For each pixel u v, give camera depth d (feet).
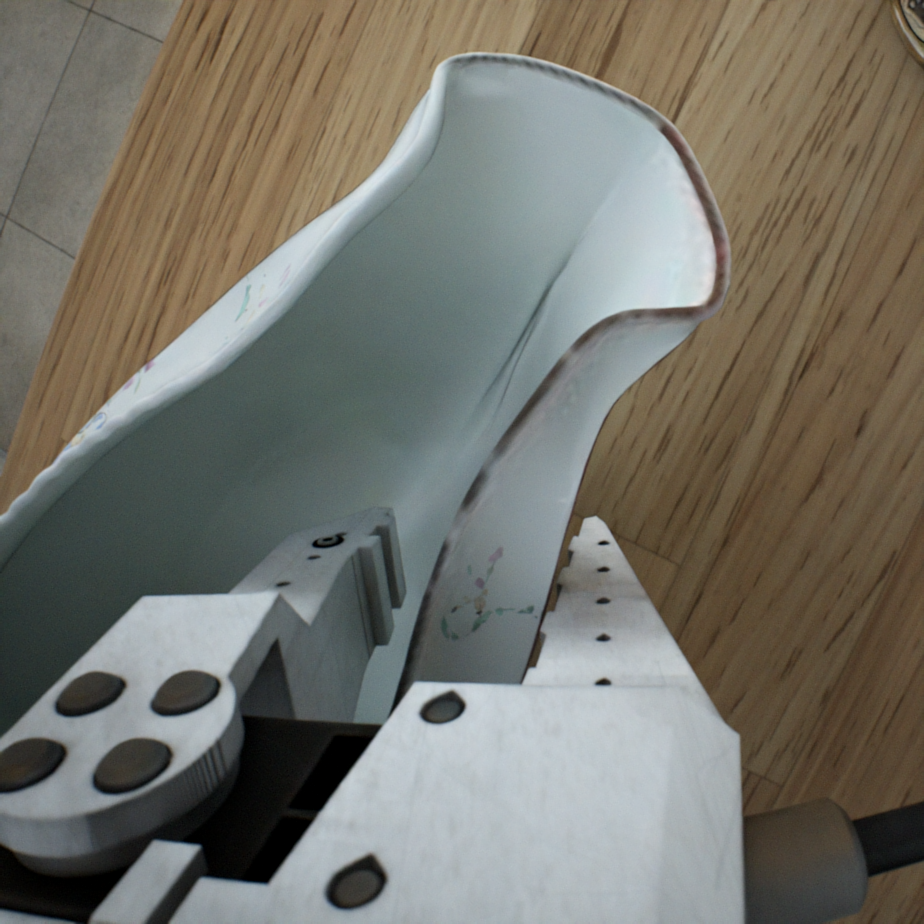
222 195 0.655
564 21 0.615
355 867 0.180
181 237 0.659
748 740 0.561
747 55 0.591
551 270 0.405
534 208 0.380
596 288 0.372
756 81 0.588
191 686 0.225
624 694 0.243
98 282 0.671
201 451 0.529
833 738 0.552
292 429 0.562
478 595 0.348
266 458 0.571
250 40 0.659
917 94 0.569
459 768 0.213
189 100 0.666
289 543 0.418
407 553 0.552
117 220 0.672
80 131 4.195
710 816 0.205
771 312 0.577
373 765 0.214
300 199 0.642
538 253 0.396
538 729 0.228
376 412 0.552
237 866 0.191
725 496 0.575
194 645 0.254
